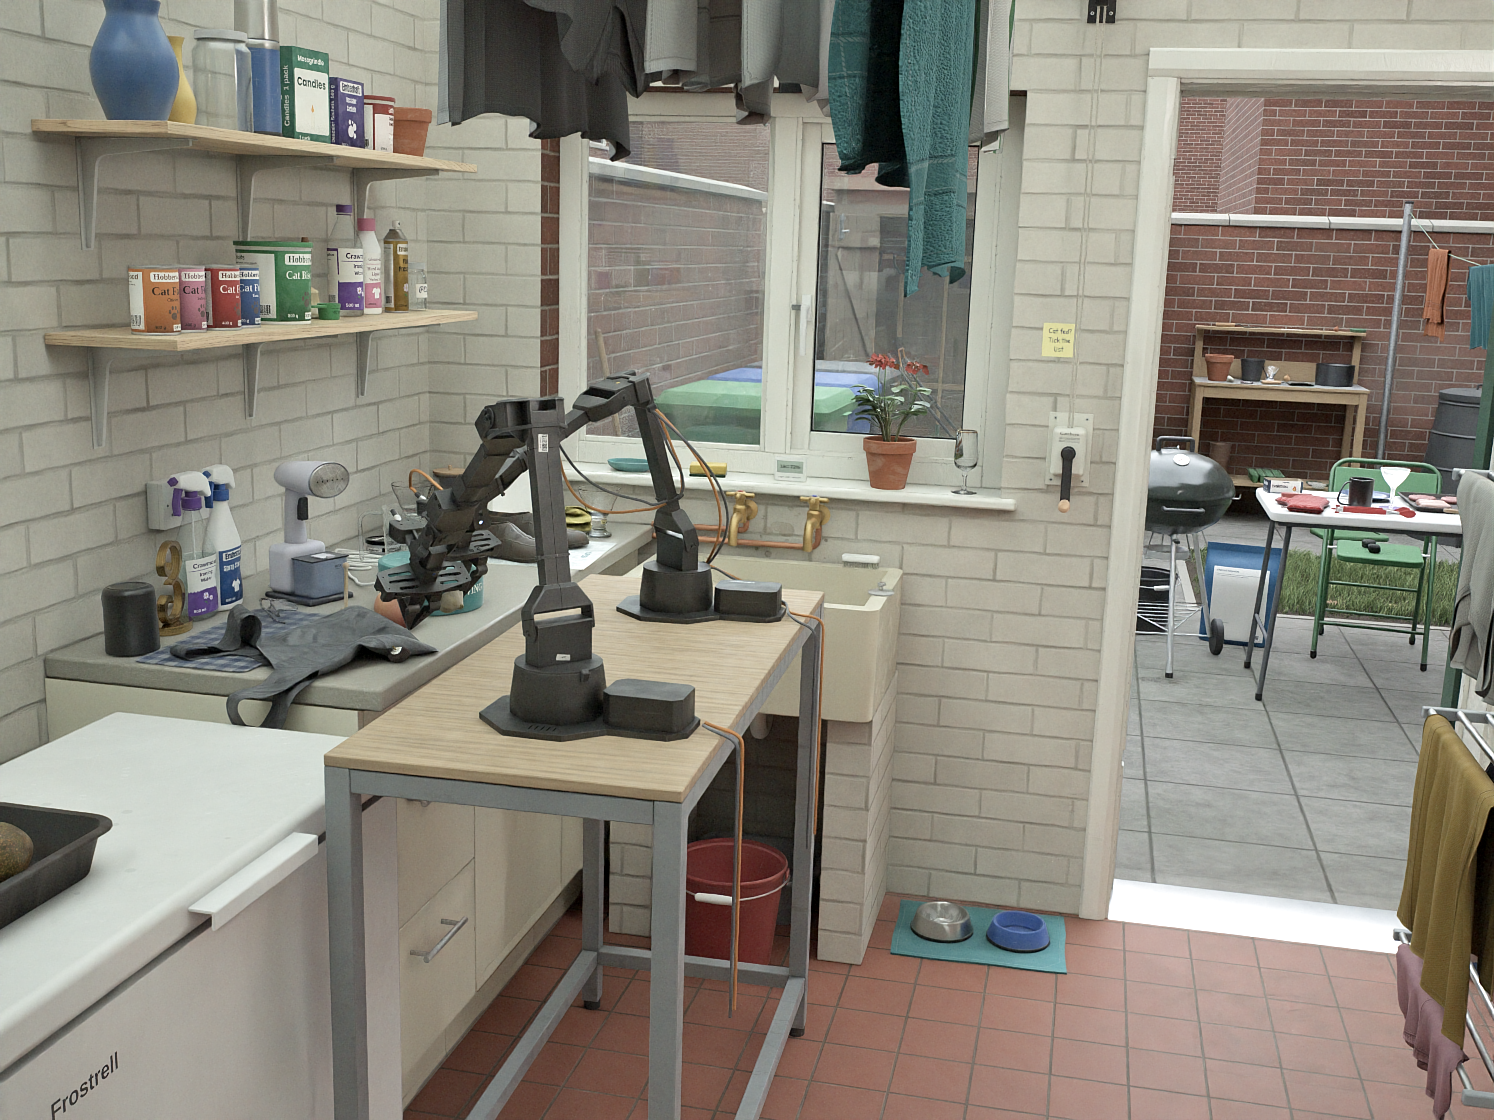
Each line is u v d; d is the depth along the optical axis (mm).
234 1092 1878
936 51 1307
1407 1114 2912
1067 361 3494
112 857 1823
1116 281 3436
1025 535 3594
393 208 3589
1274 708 5527
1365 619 6931
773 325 3760
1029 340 3504
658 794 1870
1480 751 3461
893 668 3632
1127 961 3510
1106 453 3515
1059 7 3348
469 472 2215
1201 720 5356
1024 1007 3281
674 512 2706
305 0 3128
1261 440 9639
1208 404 9668
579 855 3535
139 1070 1675
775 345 3769
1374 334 9369
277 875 1866
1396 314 9121
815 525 3578
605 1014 3194
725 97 3676
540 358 3775
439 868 2735
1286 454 9622
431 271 3792
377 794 1950
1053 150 3410
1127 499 3510
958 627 3673
